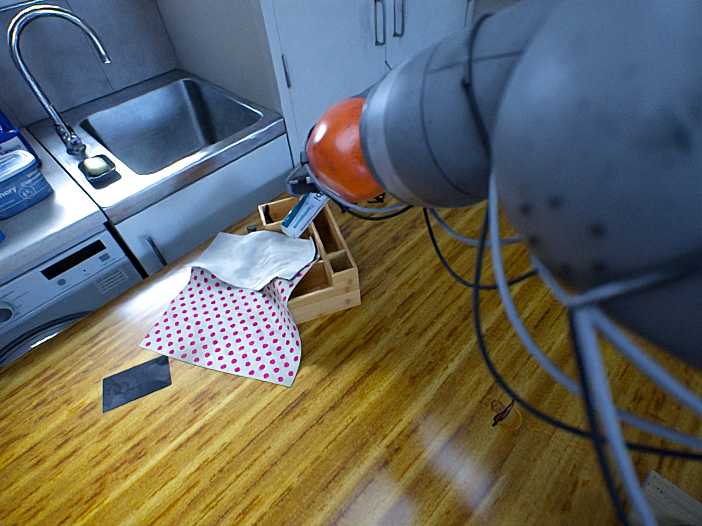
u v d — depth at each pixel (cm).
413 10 137.4
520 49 24.2
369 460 65.6
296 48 111.0
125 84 141.0
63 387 78.8
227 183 116.0
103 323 89.0
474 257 94.4
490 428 67.7
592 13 12.9
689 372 71.8
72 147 111.6
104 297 109.0
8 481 67.5
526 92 14.7
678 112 10.8
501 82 25.2
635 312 14.8
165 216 106.7
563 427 23.6
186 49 140.1
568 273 15.8
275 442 68.7
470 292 87.5
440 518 59.4
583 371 16.6
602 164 12.2
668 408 67.8
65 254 95.7
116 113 134.2
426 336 80.7
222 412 73.0
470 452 65.3
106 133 134.7
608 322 15.4
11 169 91.0
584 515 58.4
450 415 69.6
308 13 108.4
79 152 112.8
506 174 16.2
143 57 141.0
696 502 57.3
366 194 47.8
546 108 13.6
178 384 77.5
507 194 16.6
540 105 13.8
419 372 75.5
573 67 12.8
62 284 98.2
